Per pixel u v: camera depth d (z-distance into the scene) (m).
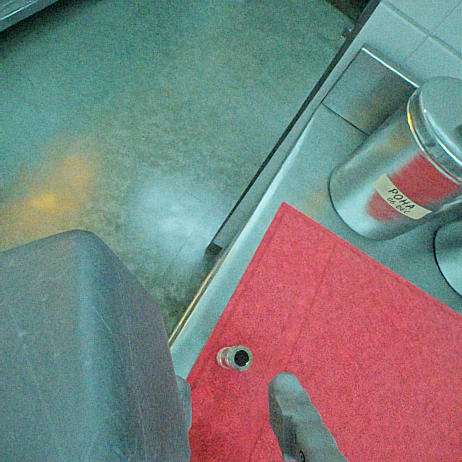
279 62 1.831
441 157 0.269
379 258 0.399
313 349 0.323
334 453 0.131
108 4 1.602
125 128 1.354
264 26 1.920
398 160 0.305
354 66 0.413
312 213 0.394
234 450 0.268
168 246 1.213
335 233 0.393
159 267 1.172
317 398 0.306
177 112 1.470
